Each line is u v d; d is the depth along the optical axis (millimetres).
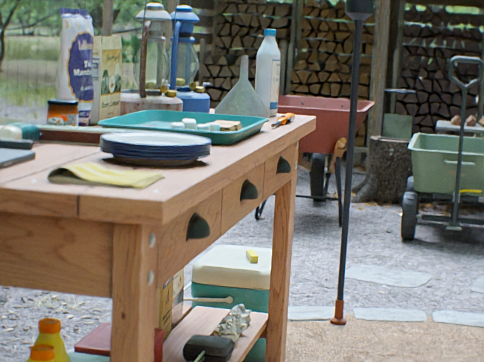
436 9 27877
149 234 1599
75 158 1904
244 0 9254
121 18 29899
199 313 3075
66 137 2102
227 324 2796
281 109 5691
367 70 8994
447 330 3880
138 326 1588
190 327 2929
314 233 5623
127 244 1573
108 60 2518
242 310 2959
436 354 3589
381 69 8051
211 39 9464
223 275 3361
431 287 4552
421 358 3538
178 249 1779
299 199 6699
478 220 5474
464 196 5403
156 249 1644
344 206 3851
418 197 6049
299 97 6497
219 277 3364
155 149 1822
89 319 3800
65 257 1609
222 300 3357
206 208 1959
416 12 8830
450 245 5484
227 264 3420
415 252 5266
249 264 3437
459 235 5771
